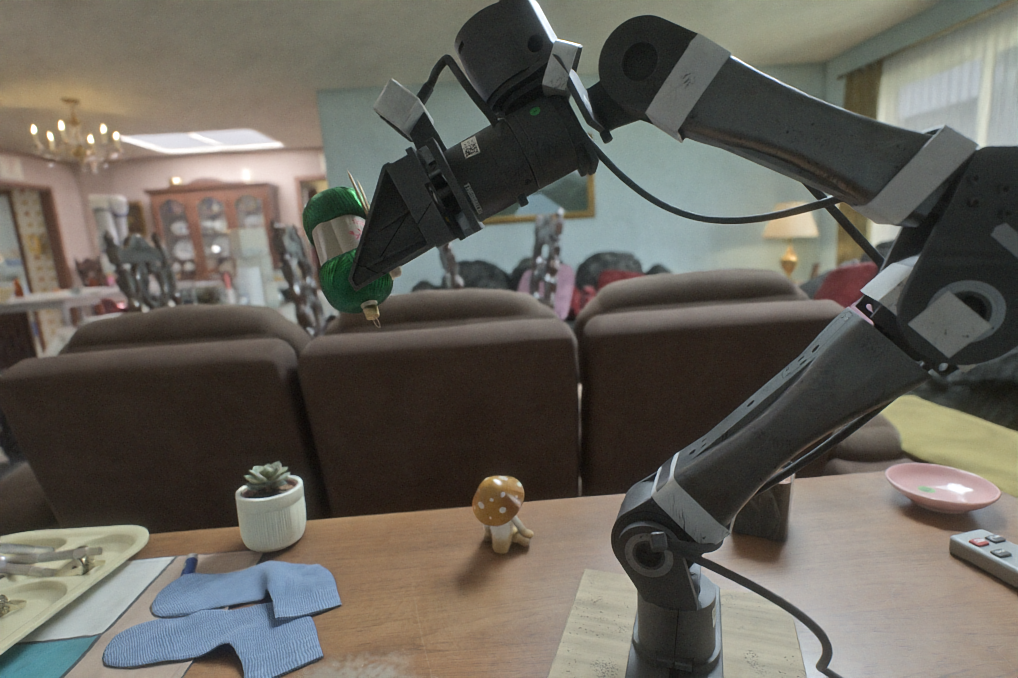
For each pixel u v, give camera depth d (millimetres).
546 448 1102
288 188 7085
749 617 508
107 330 1104
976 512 673
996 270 307
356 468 1093
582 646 486
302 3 2942
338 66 3994
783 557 610
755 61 4570
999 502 692
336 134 4612
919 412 1613
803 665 450
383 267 416
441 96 4599
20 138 5517
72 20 2960
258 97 4643
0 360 5127
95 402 996
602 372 1045
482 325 1058
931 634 485
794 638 479
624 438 1104
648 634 450
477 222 392
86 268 6797
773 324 1033
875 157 325
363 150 4645
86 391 987
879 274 385
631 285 1157
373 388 1022
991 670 443
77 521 1102
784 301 1141
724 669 451
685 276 1163
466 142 412
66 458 1038
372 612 564
